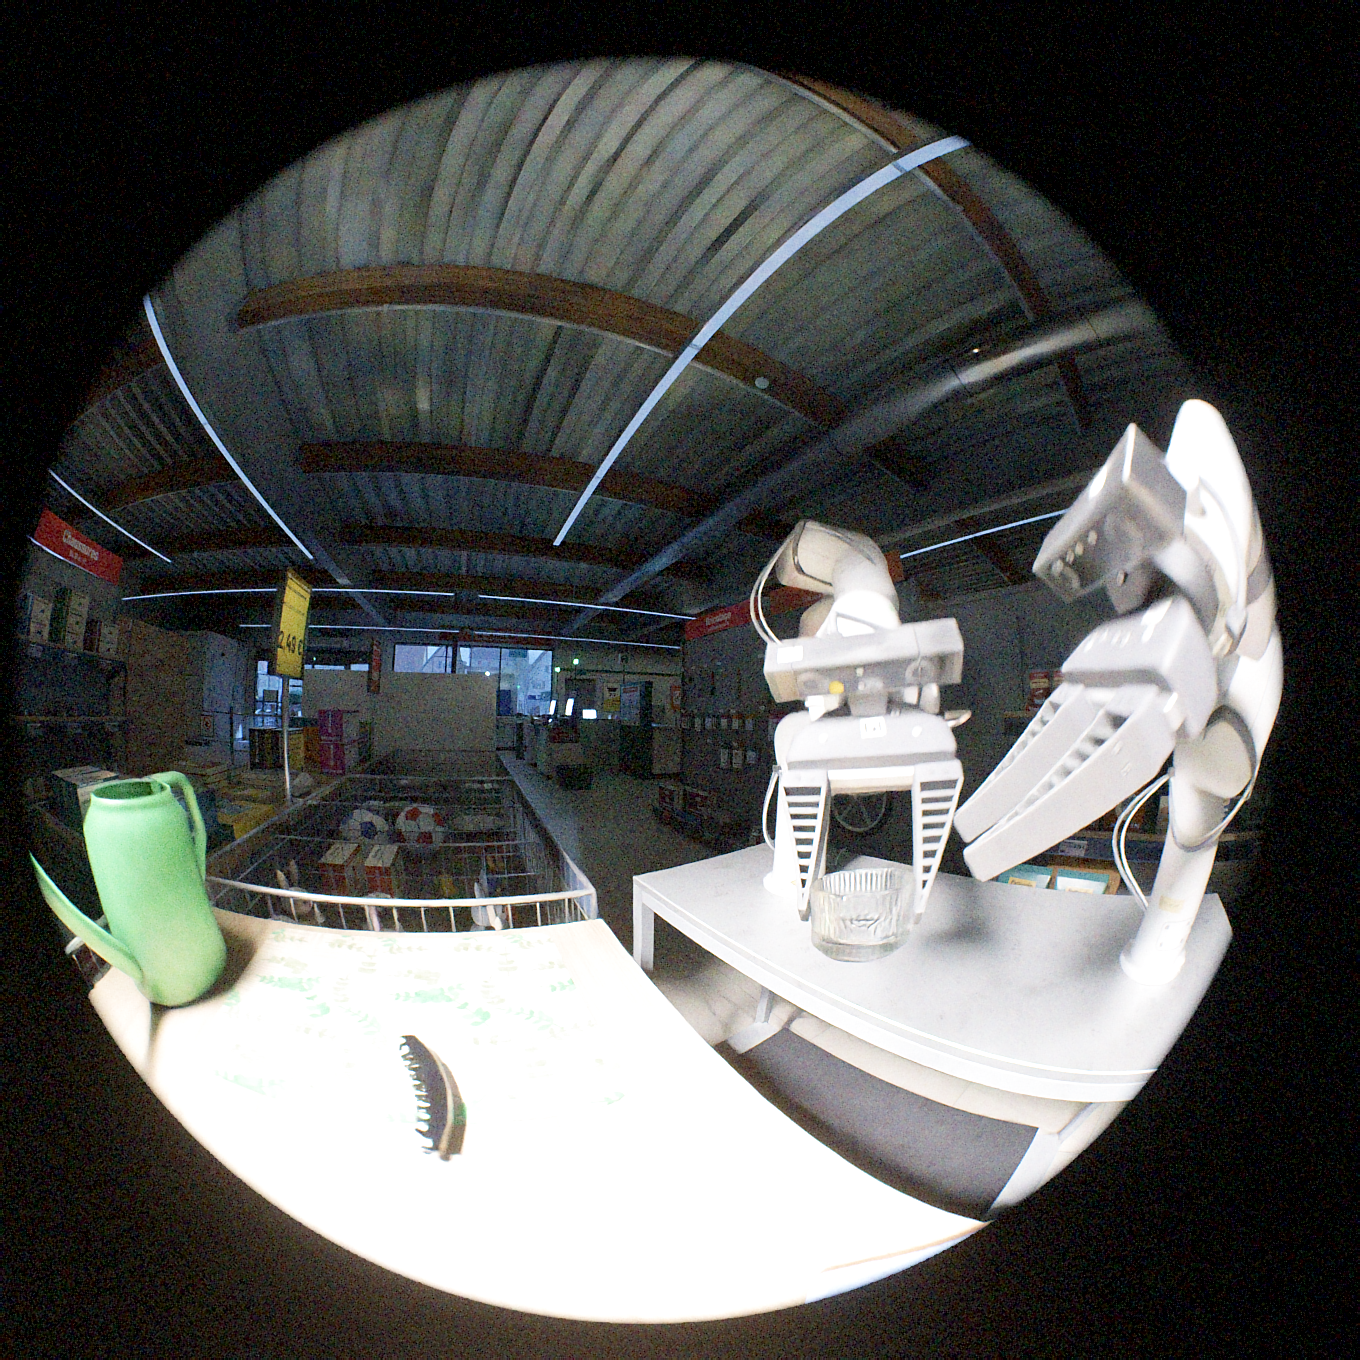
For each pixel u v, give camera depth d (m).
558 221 1.017
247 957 0.237
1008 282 0.568
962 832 0.135
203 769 0.767
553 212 0.977
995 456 2.324
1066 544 0.093
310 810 0.975
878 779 0.204
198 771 0.753
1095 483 0.062
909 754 0.192
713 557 6.544
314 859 0.884
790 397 2.317
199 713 4.949
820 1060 0.566
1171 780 0.130
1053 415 1.555
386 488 3.890
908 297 1.275
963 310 1.135
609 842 3.257
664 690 12.623
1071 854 0.739
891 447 2.816
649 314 1.732
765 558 5.684
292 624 0.829
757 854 0.791
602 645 11.812
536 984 0.386
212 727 3.084
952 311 1.211
